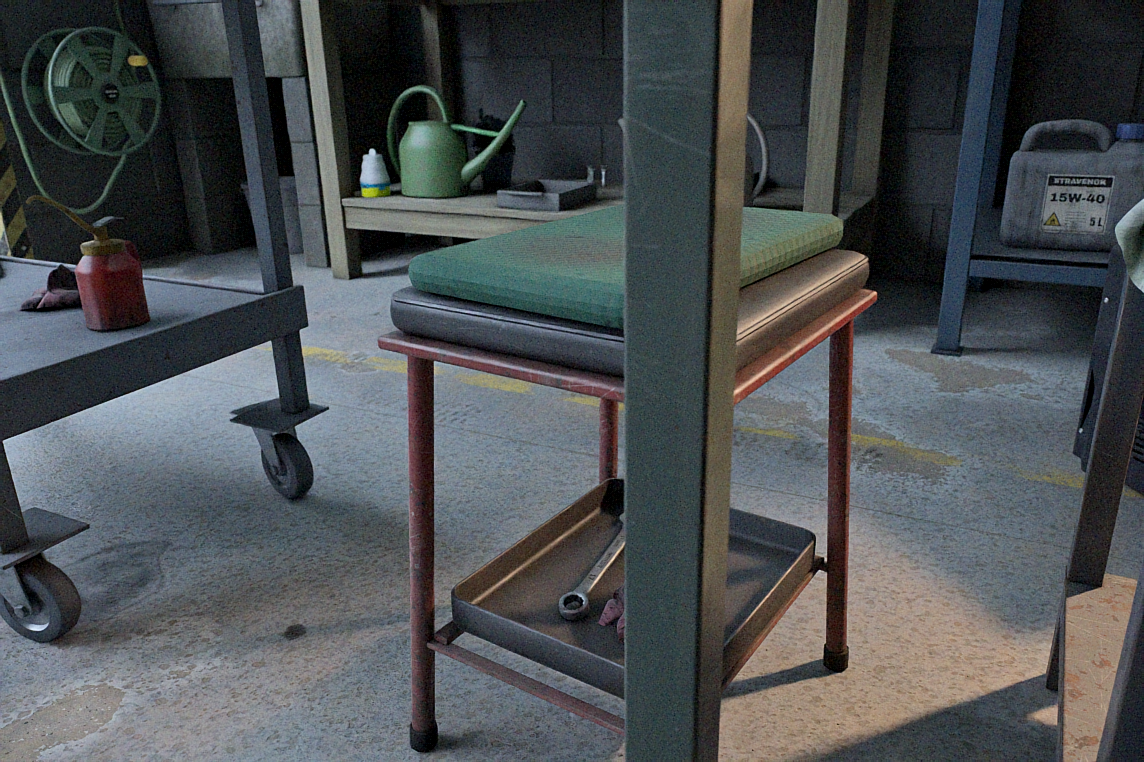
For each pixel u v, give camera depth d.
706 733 0.461
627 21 0.345
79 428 1.643
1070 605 0.841
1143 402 1.255
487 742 0.872
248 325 1.198
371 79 2.898
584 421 1.622
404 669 0.978
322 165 2.585
